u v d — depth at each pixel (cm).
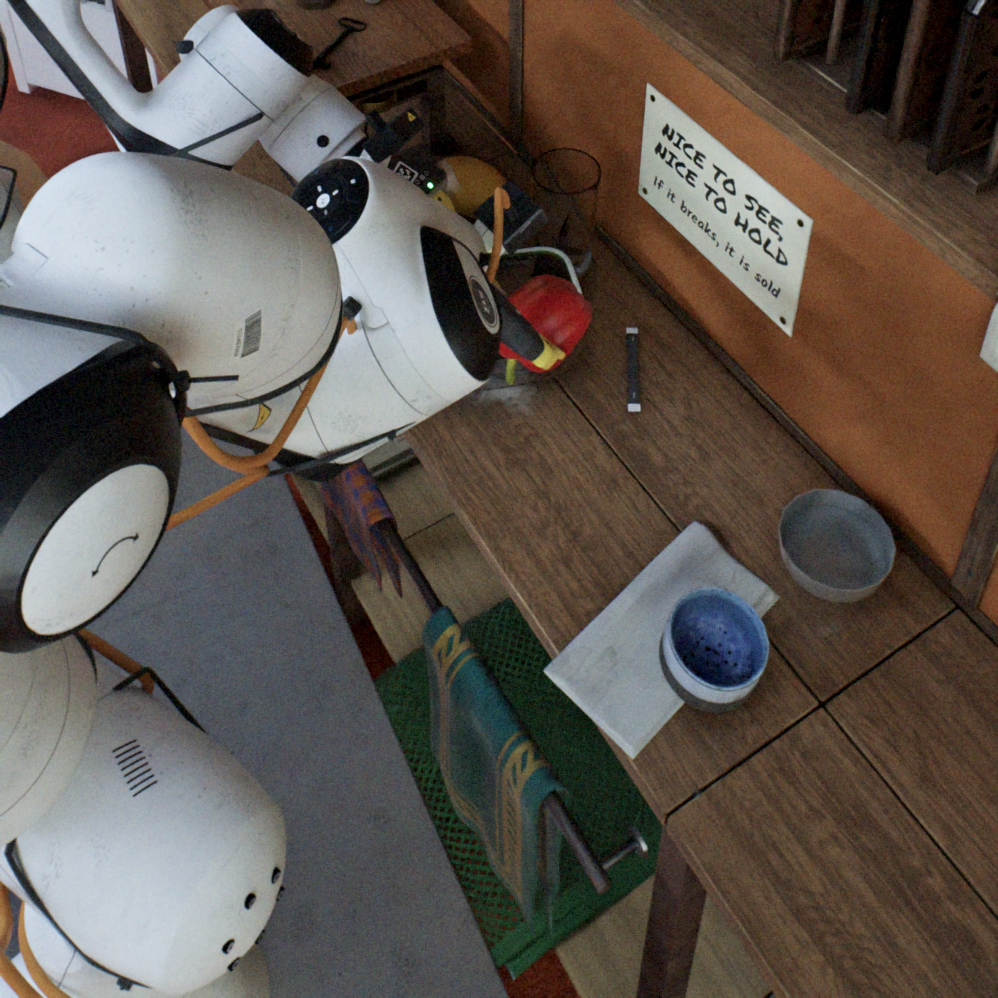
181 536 119.9
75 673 59.9
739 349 128.2
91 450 45.3
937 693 102.6
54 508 43.8
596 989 142.7
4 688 53.4
